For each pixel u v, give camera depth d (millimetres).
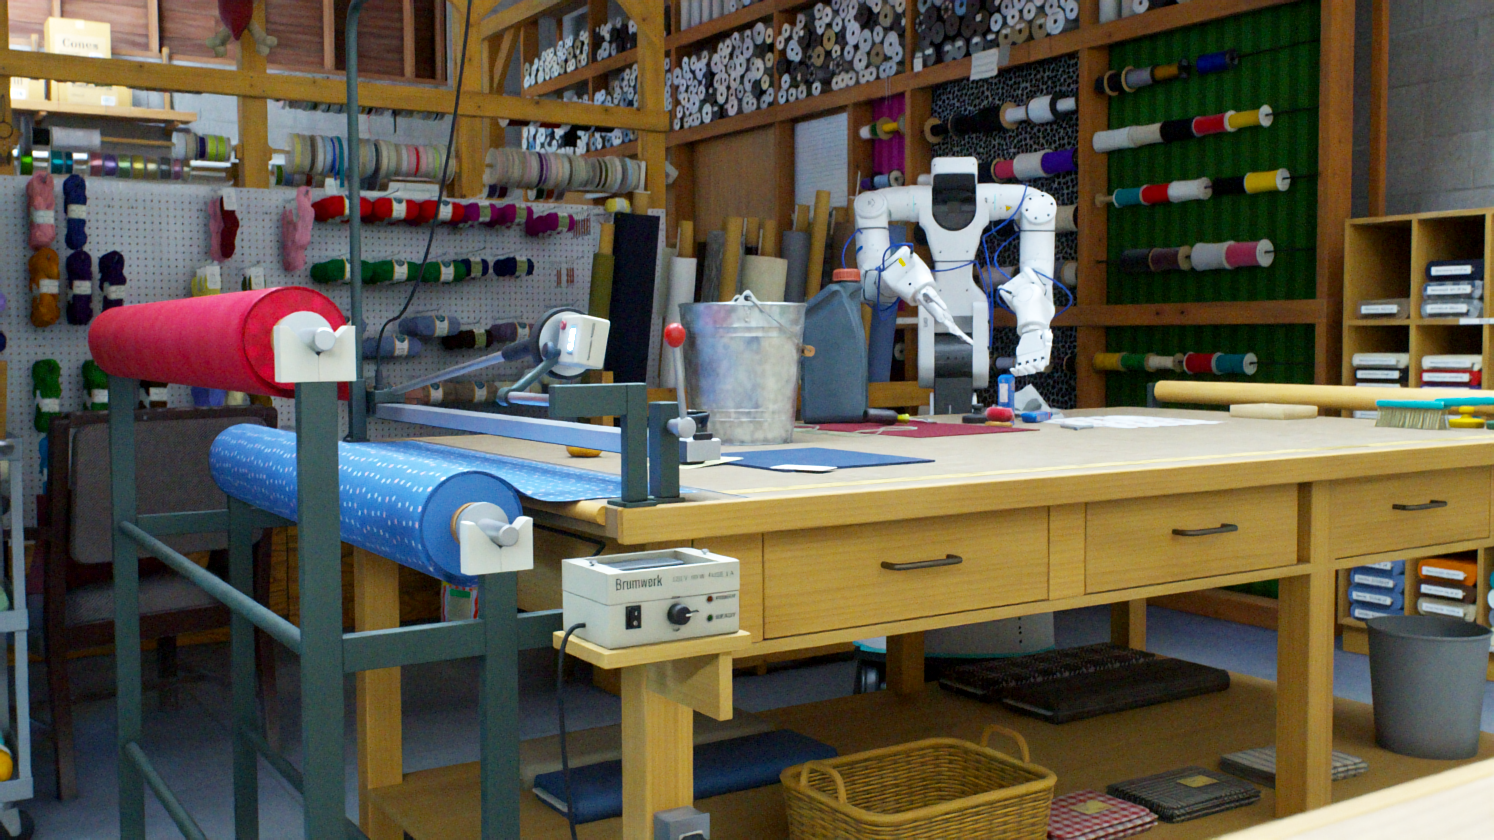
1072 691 3331
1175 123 5663
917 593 2033
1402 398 3405
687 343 2733
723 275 4576
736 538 1862
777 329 2683
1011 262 6627
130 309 2290
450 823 2588
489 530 1637
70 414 3374
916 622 2034
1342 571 4930
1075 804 2585
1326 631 2550
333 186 10516
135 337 2112
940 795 2559
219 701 4339
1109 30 5900
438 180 5588
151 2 9795
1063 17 6102
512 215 5442
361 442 2815
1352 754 2989
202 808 3350
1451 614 4602
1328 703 2562
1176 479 2232
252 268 4949
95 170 5058
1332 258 5090
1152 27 5708
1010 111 6459
